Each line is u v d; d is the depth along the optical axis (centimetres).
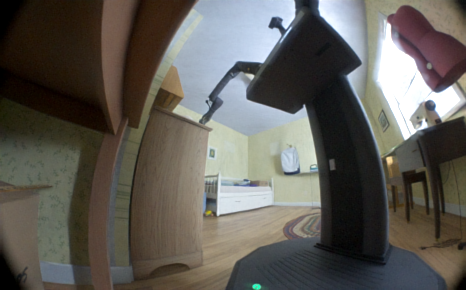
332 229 32.9
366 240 20.7
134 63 18.0
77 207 23.0
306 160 300.8
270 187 341.2
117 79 17.2
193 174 69.6
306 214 177.9
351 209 29.0
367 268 14.6
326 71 37.1
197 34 135.5
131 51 15.4
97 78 11.1
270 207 290.4
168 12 11.0
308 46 29.6
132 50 15.3
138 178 47.0
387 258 13.3
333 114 42.0
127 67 18.4
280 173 343.9
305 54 32.5
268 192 321.4
